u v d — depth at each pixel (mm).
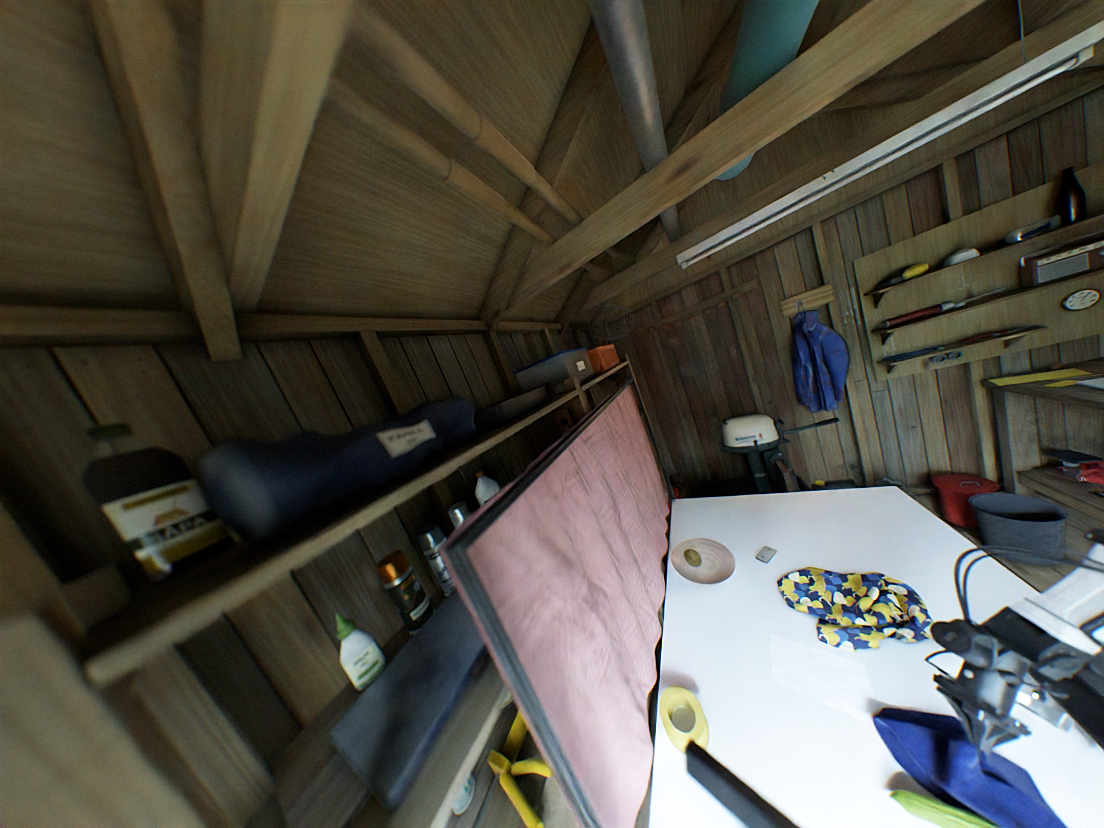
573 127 817
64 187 359
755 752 623
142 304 478
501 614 428
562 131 835
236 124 301
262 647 493
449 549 344
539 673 466
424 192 703
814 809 528
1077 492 1390
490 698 412
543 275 1061
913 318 1636
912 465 1948
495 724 719
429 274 886
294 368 638
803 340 1933
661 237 2205
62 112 329
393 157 604
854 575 860
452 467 445
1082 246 1293
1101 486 1374
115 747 175
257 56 249
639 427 1513
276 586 526
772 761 602
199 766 368
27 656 161
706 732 662
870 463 2024
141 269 451
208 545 386
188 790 200
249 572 242
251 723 462
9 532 327
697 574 1121
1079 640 424
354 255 680
